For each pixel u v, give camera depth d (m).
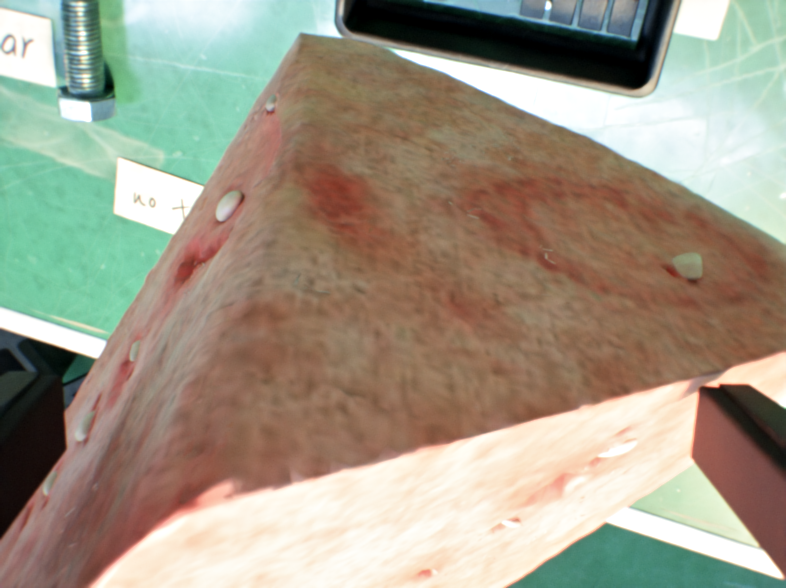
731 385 0.089
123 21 0.297
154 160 0.322
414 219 0.094
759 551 0.347
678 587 1.461
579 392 0.078
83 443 0.103
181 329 0.084
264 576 0.073
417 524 0.085
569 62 0.253
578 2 0.252
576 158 0.129
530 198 0.111
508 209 0.105
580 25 0.253
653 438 0.104
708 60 0.260
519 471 0.086
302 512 0.064
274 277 0.076
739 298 0.108
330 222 0.087
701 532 0.349
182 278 0.109
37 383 0.085
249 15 0.286
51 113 0.322
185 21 0.292
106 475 0.073
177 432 0.062
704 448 0.088
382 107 0.121
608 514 0.136
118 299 0.359
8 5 0.304
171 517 0.056
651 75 0.240
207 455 0.059
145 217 0.334
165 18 0.293
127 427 0.080
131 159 0.324
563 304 0.090
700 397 0.089
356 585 0.093
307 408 0.064
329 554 0.077
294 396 0.065
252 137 0.126
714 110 0.266
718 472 0.084
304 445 0.062
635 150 0.278
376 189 0.097
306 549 0.072
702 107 0.267
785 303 0.111
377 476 0.065
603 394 0.079
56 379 0.086
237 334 0.069
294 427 0.062
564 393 0.078
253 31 0.288
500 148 0.122
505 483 0.088
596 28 0.252
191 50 0.296
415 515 0.081
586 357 0.083
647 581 1.470
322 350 0.070
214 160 0.316
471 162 0.113
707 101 0.266
